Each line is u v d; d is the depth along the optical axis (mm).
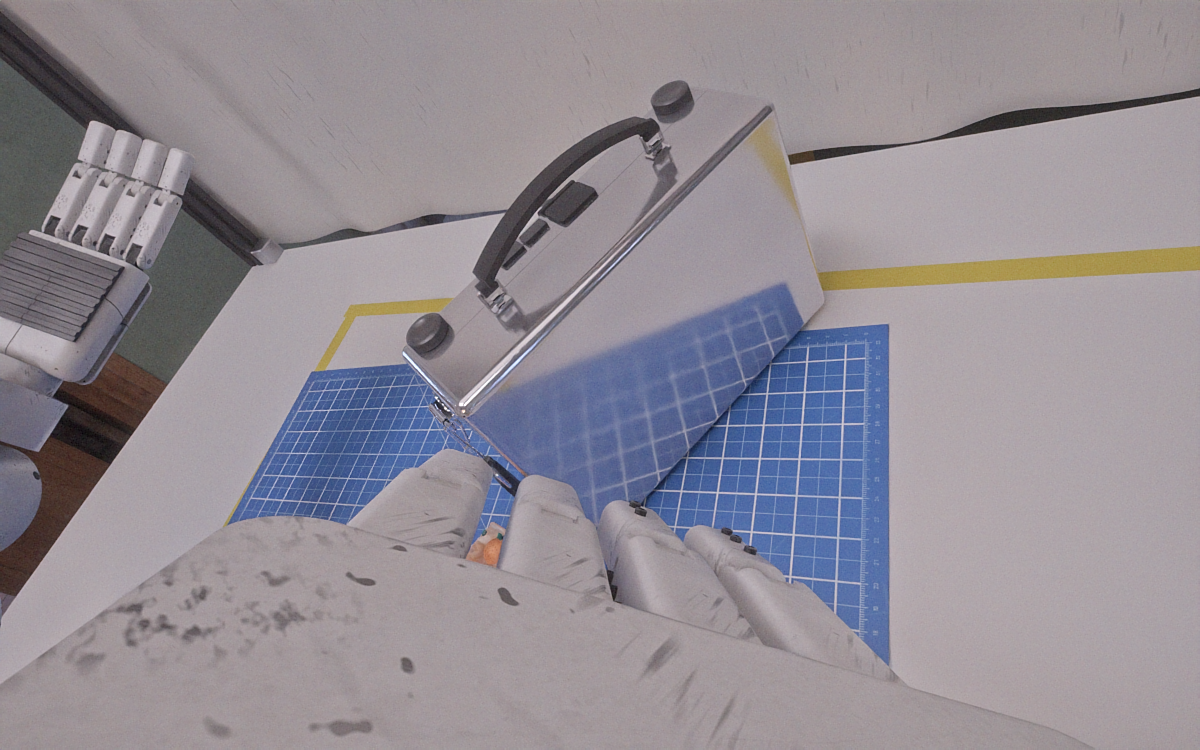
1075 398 362
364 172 783
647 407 393
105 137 446
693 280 367
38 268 416
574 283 326
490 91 619
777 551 384
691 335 388
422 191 784
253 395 760
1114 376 359
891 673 83
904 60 475
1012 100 493
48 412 403
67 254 421
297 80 688
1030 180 456
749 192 363
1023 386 378
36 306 407
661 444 418
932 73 478
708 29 505
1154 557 306
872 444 395
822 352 448
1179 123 430
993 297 418
